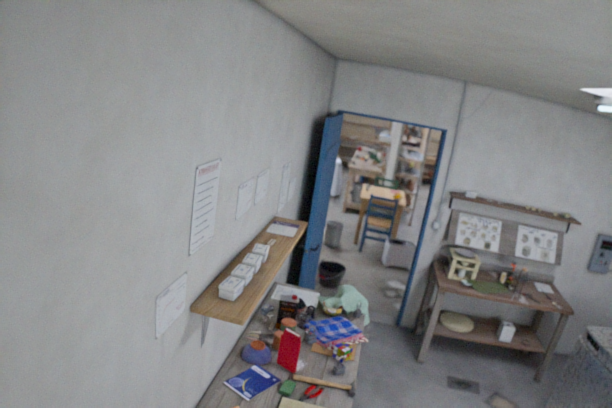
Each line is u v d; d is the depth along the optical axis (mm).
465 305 4192
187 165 1266
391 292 5176
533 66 1758
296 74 2429
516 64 1844
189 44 1101
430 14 1219
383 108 3900
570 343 4023
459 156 3850
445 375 3635
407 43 2003
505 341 3708
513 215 3863
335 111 4006
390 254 5892
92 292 893
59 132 697
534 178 3730
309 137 3303
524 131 3648
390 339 4147
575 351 2710
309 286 4010
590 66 1345
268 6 1567
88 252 856
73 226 790
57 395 800
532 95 3451
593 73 1468
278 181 2539
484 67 2294
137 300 1111
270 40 1802
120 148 902
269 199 2405
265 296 2849
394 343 4083
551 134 3591
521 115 3619
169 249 1257
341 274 5017
